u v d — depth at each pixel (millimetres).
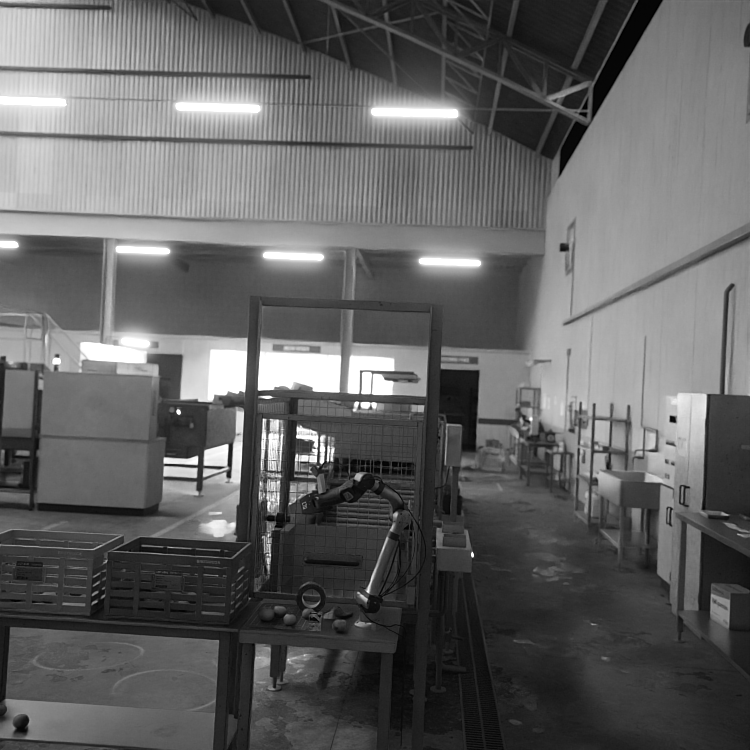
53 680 4625
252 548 3647
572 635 5937
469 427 25796
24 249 26475
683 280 8376
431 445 3611
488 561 8324
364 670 4994
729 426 6031
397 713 4372
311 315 26489
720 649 5068
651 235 9748
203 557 3292
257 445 3652
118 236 20605
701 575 6034
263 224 20342
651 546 8310
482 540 9462
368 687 4720
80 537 3668
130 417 9974
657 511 8923
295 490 12966
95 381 10012
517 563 8300
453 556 3651
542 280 19972
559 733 4230
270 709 4345
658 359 9163
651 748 4118
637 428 9955
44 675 4694
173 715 3593
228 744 3340
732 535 5061
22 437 10088
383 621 3377
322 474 3388
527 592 7127
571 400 14769
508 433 21818
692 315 8021
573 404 14535
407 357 22043
